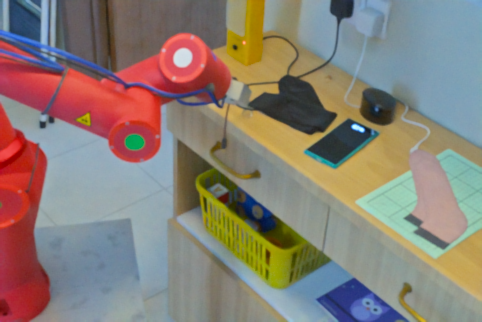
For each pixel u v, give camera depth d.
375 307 1.695
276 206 1.586
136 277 1.440
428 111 1.619
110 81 1.250
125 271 1.451
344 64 1.765
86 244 1.504
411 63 1.608
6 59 1.079
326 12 1.750
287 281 1.791
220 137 1.658
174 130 1.804
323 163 1.467
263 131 1.547
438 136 1.563
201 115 1.686
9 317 1.319
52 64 1.105
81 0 2.788
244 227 1.765
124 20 2.903
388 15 1.603
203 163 1.962
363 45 1.697
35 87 1.096
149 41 3.040
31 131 3.015
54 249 1.489
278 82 1.682
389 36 1.629
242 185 1.659
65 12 2.778
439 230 1.321
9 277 1.287
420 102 1.627
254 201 1.924
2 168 1.326
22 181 1.338
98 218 2.625
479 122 1.527
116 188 2.759
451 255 1.282
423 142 1.543
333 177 1.436
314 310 1.762
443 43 1.526
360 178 1.438
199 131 1.717
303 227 1.538
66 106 1.117
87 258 1.474
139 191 2.751
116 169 2.848
